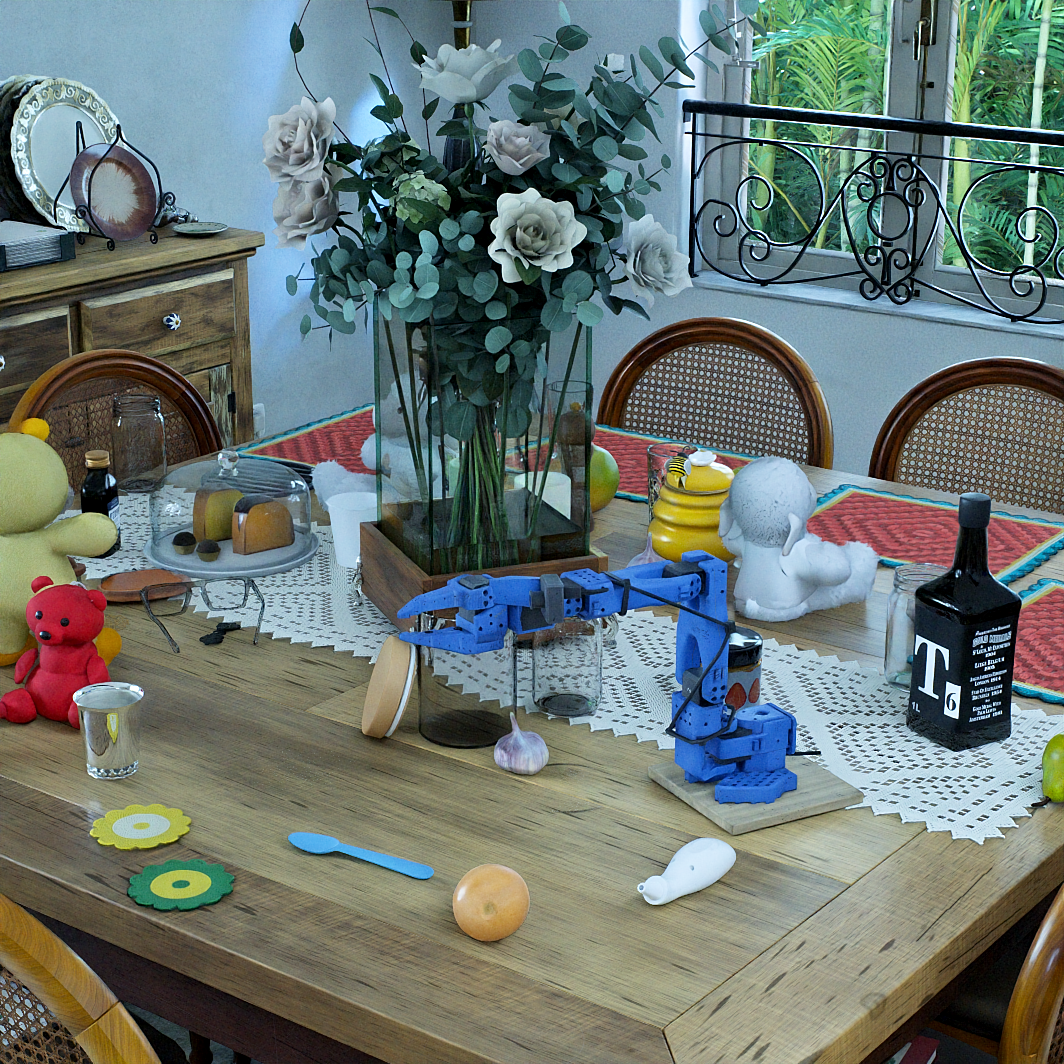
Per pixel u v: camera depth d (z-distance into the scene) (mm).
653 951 1888
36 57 4651
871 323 5324
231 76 5129
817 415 3397
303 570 2848
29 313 4204
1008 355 5123
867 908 1964
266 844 2085
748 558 2678
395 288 2352
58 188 4546
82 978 1592
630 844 2087
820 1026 1770
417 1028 1766
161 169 5005
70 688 2343
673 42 2428
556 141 2444
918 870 2036
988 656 2272
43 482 2422
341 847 2055
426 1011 1790
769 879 2019
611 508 3122
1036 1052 1811
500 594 1952
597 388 5884
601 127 2457
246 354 4732
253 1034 1991
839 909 1962
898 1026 1850
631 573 2060
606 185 2408
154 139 4970
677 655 2136
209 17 5035
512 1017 1781
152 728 2353
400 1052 1784
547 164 2436
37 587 2350
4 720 2373
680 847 2082
